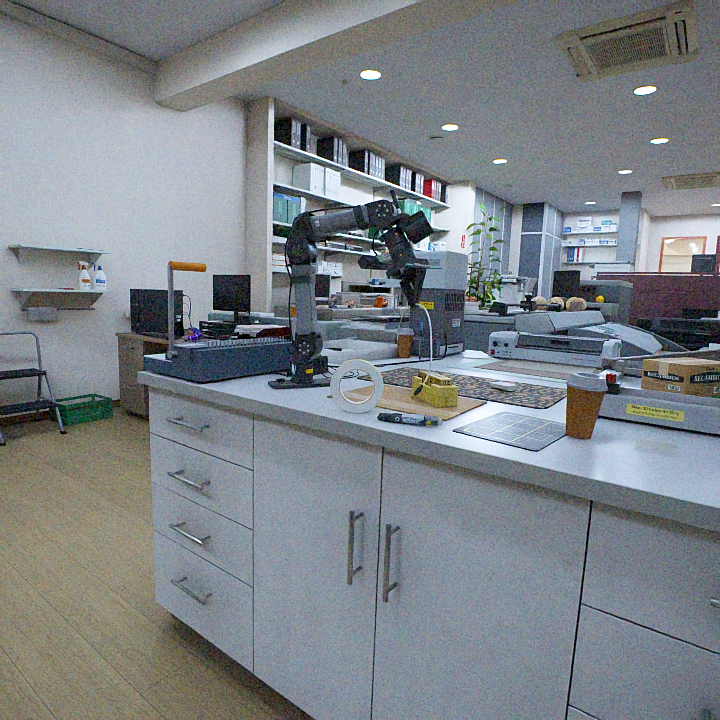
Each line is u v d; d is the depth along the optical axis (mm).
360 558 1069
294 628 1222
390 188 7613
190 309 4704
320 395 1259
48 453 3288
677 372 1073
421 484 956
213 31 3955
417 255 2115
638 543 730
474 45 4047
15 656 1482
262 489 1248
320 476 1119
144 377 1492
